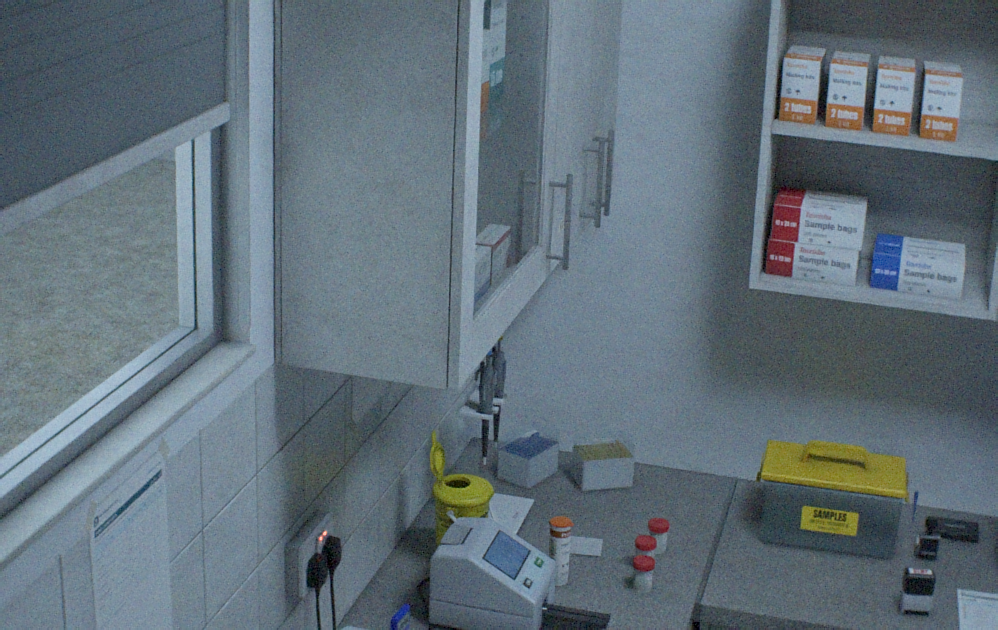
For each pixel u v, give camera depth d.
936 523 3.249
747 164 3.424
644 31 3.405
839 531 3.276
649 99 3.444
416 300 2.393
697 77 3.401
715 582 3.160
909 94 3.062
